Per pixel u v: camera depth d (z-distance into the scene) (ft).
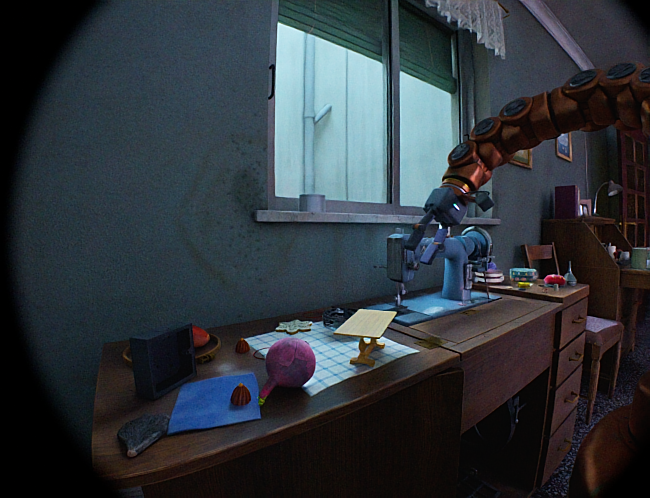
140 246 2.184
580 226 5.918
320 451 1.574
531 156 6.093
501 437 3.055
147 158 2.195
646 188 9.444
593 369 4.512
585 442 1.148
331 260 3.236
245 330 2.285
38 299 1.760
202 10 2.366
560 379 3.090
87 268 1.967
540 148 6.520
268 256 2.813
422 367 1.673
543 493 3.259
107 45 1.958
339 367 1.677
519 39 5.970
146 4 2.092
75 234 1.917
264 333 2.226
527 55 6.192
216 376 1.540
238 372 1.597
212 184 2.500
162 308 2.282
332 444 1.590
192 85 2.367
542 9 6.479
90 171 1.964
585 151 8.768
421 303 3.025
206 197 2.474
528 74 6.190
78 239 1.930
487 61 5.156
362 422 1.630
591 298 5.756
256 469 1.487
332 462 1.592
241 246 2.660
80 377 1.914
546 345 2.925
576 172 8.161
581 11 6.391
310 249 3.079
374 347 1.963
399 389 1.526
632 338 7.060
